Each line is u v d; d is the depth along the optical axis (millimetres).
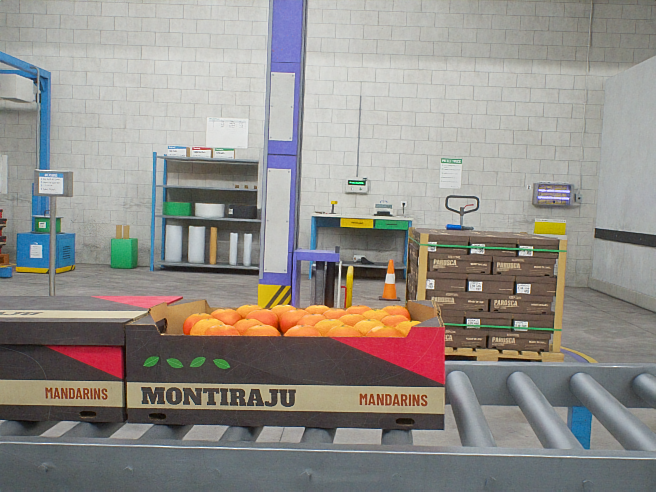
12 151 10472
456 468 954
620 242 9186
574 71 10041
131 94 10338
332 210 9924
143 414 1127
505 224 10227
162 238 10399
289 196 5109
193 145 10348
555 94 10074
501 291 4699
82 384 1138
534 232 10185
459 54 10095
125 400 1142
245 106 10277
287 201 5113
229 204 10383
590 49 10012
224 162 10345
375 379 1088
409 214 10278
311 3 10138
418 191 10250
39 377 1144
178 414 1122
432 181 10232
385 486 965
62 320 1142
